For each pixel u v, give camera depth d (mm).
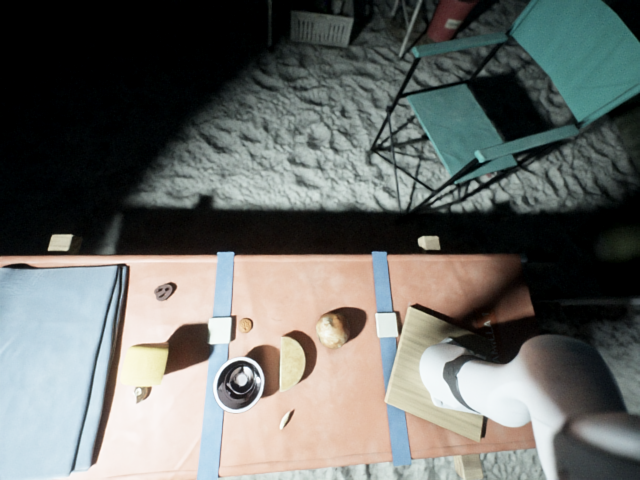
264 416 624
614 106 783
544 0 872
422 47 928
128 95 1496
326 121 1584
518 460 1112
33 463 537
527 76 1907
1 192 1247
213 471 574
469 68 1870
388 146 1548
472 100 1147
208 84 1581
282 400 638
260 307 702
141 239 1244
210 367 644
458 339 710
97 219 1253
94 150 1366
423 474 1060
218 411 615
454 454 635
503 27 2064
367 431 634
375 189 1467
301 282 734
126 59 1577
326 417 635
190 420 605
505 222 1486
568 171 1657
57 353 605
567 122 1797
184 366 641
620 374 898
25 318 620
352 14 1623
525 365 397
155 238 1253
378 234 1380
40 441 551
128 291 680
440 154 1033
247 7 1833
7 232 1192
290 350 651
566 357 355
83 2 1689
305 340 689
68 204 1261
